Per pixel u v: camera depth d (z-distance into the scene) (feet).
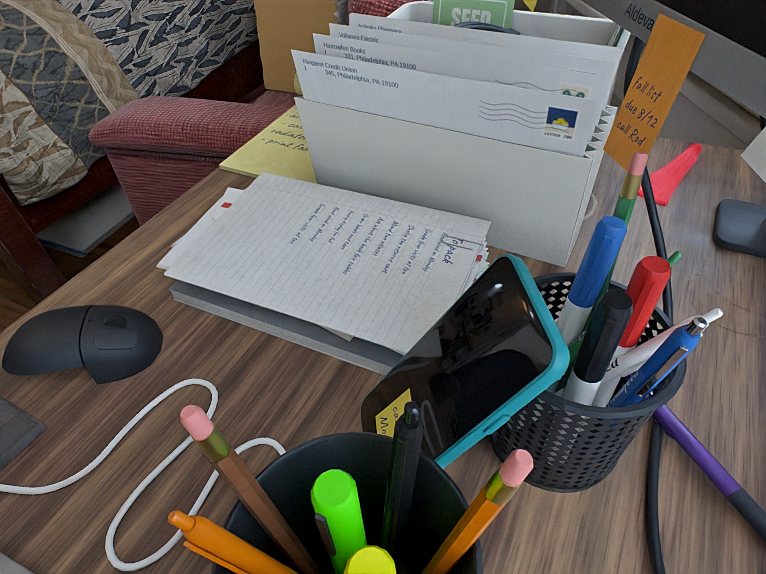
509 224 1.388
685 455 1.023
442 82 1.163
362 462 0.730
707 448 1.031
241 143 3.294
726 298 1.313
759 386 1.127
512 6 1.775
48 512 0.995
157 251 1.538
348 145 1.449
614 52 1.224
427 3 1.900
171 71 5.059
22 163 4.030
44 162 4.199
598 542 0.915
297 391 1.165
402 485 0.635
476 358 0.826
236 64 5.971
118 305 1.384
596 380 0.790
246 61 6.102
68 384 1.206
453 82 1.150
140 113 3.466
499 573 0.886
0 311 4.853
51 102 4.205
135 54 4.753
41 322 1.182
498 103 1.137
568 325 0.937
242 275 1.267
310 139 1.506
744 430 1.056
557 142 1.144
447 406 0.852
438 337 0.933
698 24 0.825
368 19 1.463
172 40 5.072
